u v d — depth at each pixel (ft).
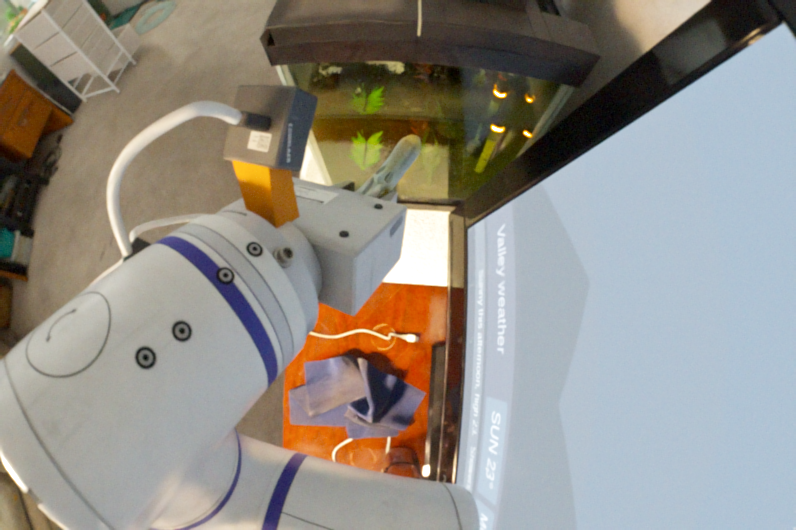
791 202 0.273
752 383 0.342
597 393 0.788
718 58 0.370
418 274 2.035
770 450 0.249
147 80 4.839
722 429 0.385
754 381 0.339
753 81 0.301
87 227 4.248
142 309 0.330
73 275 4.088
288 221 0.615
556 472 0.869
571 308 0.954
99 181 4.413
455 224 1.906
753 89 0.308
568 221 0.997
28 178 3.830
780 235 0.307
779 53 0.199
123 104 4.749
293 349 0.537
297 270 0.534
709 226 0.491
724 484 0.328
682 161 0.554
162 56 4.966
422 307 2.012
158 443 0.289
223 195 4.278
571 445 0.840
